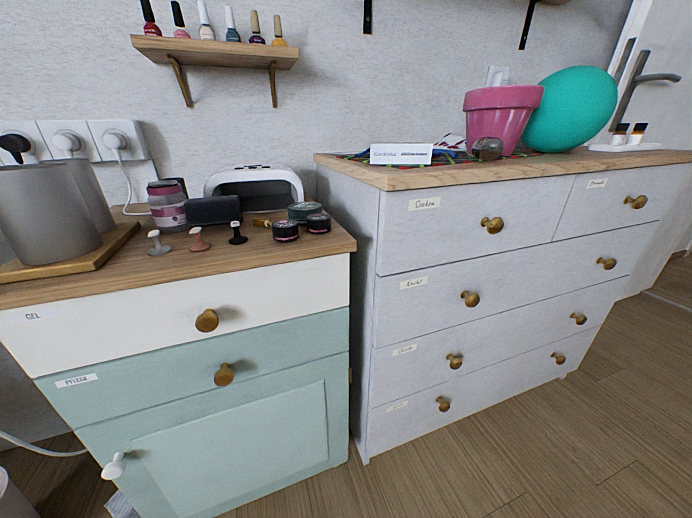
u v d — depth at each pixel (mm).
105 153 571
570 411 910
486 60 820
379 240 439
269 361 464
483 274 554
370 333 543
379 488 722
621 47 776
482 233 500
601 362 1096
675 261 1894
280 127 705
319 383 528
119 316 344
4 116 529
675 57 831
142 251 381
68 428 866
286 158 743
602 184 561
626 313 1379
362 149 806
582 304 769
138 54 557
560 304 723
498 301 615
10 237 300
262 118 682
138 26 540
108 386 381
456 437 839
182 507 546
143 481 483
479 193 456
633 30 755
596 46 936
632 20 749
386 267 455
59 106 549
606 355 1129
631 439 826
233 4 574
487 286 576
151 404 418
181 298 362
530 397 959
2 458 803
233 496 590
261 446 549
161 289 348
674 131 990
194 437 474
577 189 541
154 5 535
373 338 537
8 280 302
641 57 775
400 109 794
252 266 365
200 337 398
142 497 499
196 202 428
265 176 521
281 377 490
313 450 620
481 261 534
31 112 540
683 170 648
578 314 788
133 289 336
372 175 408
